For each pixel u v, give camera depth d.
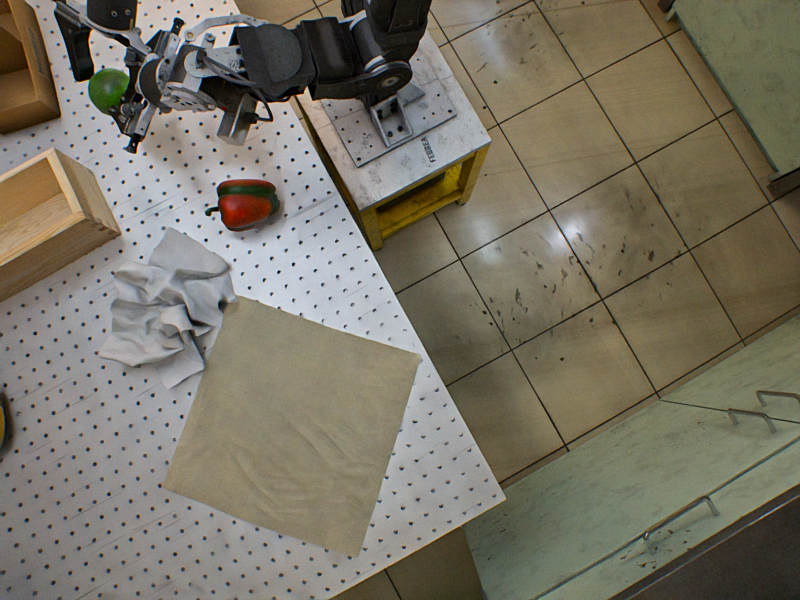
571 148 1.663
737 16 1.435
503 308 1.605
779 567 0.710
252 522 0.822
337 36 0.637
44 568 0.816
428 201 1.491
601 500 1.075
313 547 0.819
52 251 0.808
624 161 1.657
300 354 0.852
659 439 1.214
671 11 1.668
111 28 0.672
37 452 0.837
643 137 1.666
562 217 1.637
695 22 1.577
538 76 1.691
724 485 0.882
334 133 1.178
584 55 1.700
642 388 1.576
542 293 1.610
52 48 0.918
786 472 0.808
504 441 1.560
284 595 0.810
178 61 0.592
